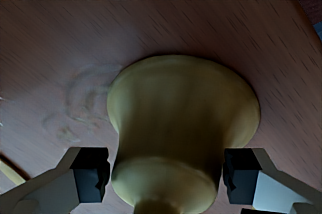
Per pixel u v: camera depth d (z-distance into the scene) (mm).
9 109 177
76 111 166
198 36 118
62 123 177
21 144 203
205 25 114
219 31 114
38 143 198
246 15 108
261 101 136
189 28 116
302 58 116
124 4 114
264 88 130
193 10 110
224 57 122
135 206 104
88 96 155
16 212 75
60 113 170
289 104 134
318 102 130
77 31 127
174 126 110
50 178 90
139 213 98
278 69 122
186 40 120
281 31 110
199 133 111
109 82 145
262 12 106
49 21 126
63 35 130
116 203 242
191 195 103
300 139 148
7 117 183
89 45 131
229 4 106
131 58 132
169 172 99
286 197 86
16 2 123
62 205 96
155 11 114
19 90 162
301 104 133
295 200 83
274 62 120
